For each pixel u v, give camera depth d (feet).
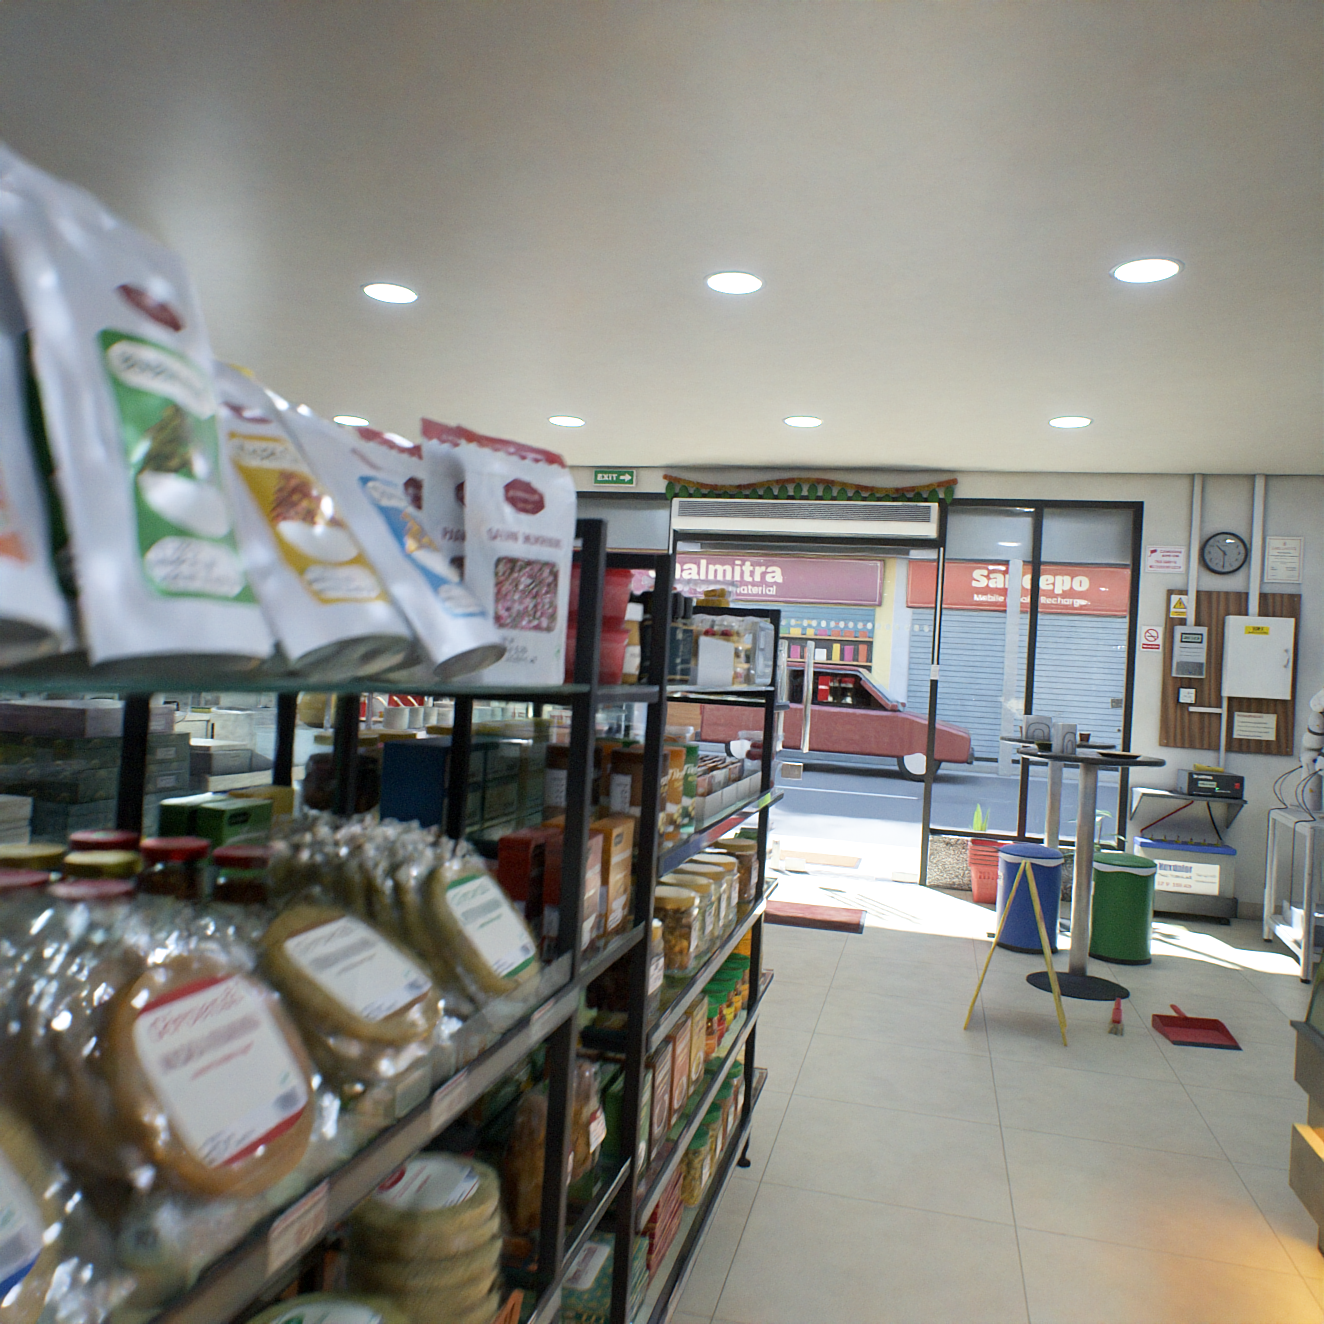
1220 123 8.467
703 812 6.859
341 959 3.140
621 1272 5.334
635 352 15.494
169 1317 1.993
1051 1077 11.615
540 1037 3.830
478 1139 4.680
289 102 9.009
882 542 22.828
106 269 2.127
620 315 13.916
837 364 15.486
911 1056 12.010
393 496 3.360
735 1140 8.546
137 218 11.678
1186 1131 10.368
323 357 16.746
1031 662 22.033
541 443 22.251
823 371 15.877
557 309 13.830
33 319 1.963
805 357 15.243
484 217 11.103
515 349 15.703
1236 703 21.020
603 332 14.662
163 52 8.361
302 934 3.134
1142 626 21.506
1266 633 20.595
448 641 3.138
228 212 11.369
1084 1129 10.269
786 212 10.552
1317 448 18.726
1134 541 21.622
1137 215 10.158
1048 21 7.316
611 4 7.418
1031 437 19.179
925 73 8.023
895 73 8.046
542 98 8.703
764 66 8.058
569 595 4.528
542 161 9.791
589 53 8.026
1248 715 20.957
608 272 12.433
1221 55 7.581
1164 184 9.518
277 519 2.637
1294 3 6.976
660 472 24.027
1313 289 11.683
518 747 6.735
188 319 2.310
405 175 10.244
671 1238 6.845
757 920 9.084
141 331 2.112
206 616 2.071
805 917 18.641
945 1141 9.806
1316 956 16.210
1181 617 21.301
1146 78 7.916
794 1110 10.305
